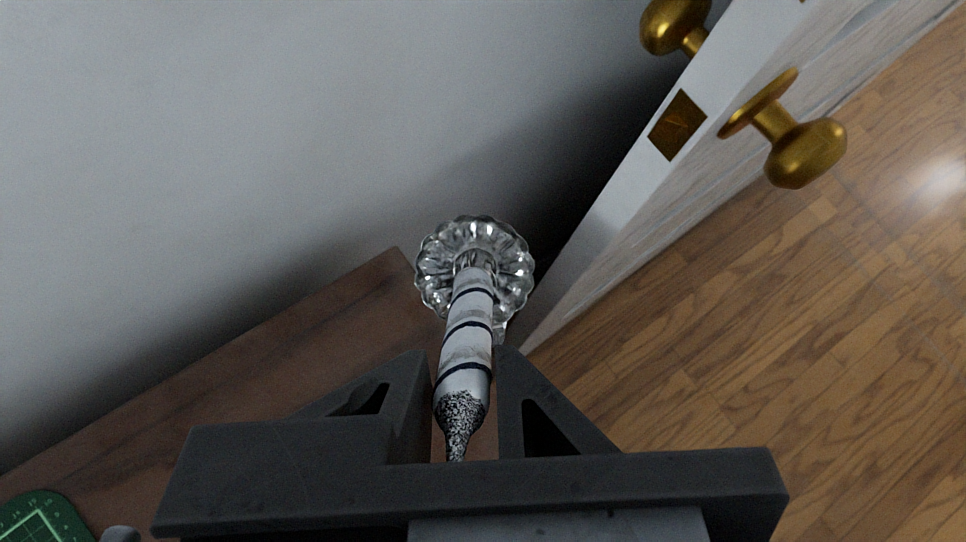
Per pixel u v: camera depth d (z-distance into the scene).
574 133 0.697
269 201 0.412
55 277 0.341
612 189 0.509
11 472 0.401
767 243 1.498
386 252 0.487
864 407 1.385
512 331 0.956
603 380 1.322
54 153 0.270
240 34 0.277
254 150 0.355
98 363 0.456
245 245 0.442
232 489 0.088
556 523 0.084
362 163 0.447
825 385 1.390
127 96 0.268
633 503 0.084
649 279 1.421
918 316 1.485
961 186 1.640
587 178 0.918
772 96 0.402
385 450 0.092
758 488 0.084
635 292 1.404
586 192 0.994
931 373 1.437
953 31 1.836
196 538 0.093
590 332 1.356
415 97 0.416
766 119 0.413
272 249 0.474
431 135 0.478
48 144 0.264
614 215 0.529
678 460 0.087
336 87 0.353
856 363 1.420
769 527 0.089
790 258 1.492
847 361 1.418
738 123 0.411
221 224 0.399
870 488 1.322
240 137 0.338
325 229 0.502
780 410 1.355
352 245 0.567
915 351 1.451
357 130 0.406
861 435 1.361
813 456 1.329
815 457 1.329
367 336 0.462
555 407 0.126
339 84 0.352
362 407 0.121
